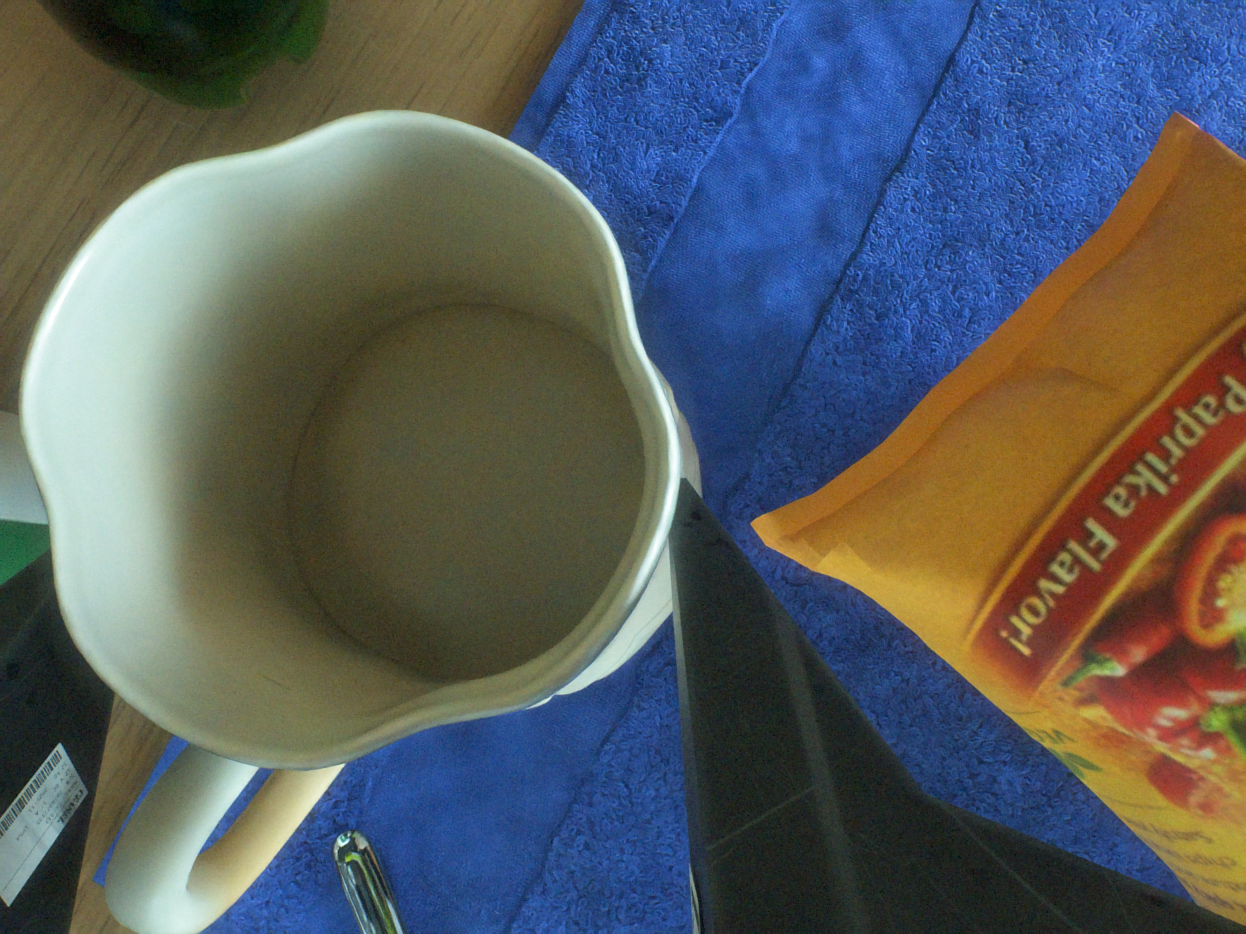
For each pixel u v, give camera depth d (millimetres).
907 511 129
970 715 165
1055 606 115
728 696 67
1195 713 110
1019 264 176
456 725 169
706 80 185
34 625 80
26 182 193
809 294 177
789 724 64
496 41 193
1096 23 183
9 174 194
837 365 175
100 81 196
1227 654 107
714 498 172
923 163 180
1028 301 141
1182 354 115
